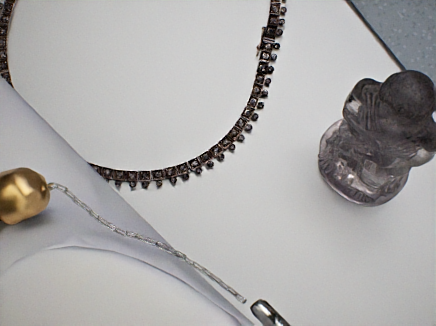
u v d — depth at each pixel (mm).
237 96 538
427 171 534
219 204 529
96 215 275
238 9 546
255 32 544
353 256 526
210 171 532
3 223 287
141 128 534
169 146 533
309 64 542
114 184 529
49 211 288
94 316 251
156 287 247
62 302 253
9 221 279
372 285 524
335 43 544
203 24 544
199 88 538
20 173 276
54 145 307
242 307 521
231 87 539
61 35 542
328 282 524
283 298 522
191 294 246
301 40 544
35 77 538
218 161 532
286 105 538
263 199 530
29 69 538
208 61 541
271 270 524
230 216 528
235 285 522
